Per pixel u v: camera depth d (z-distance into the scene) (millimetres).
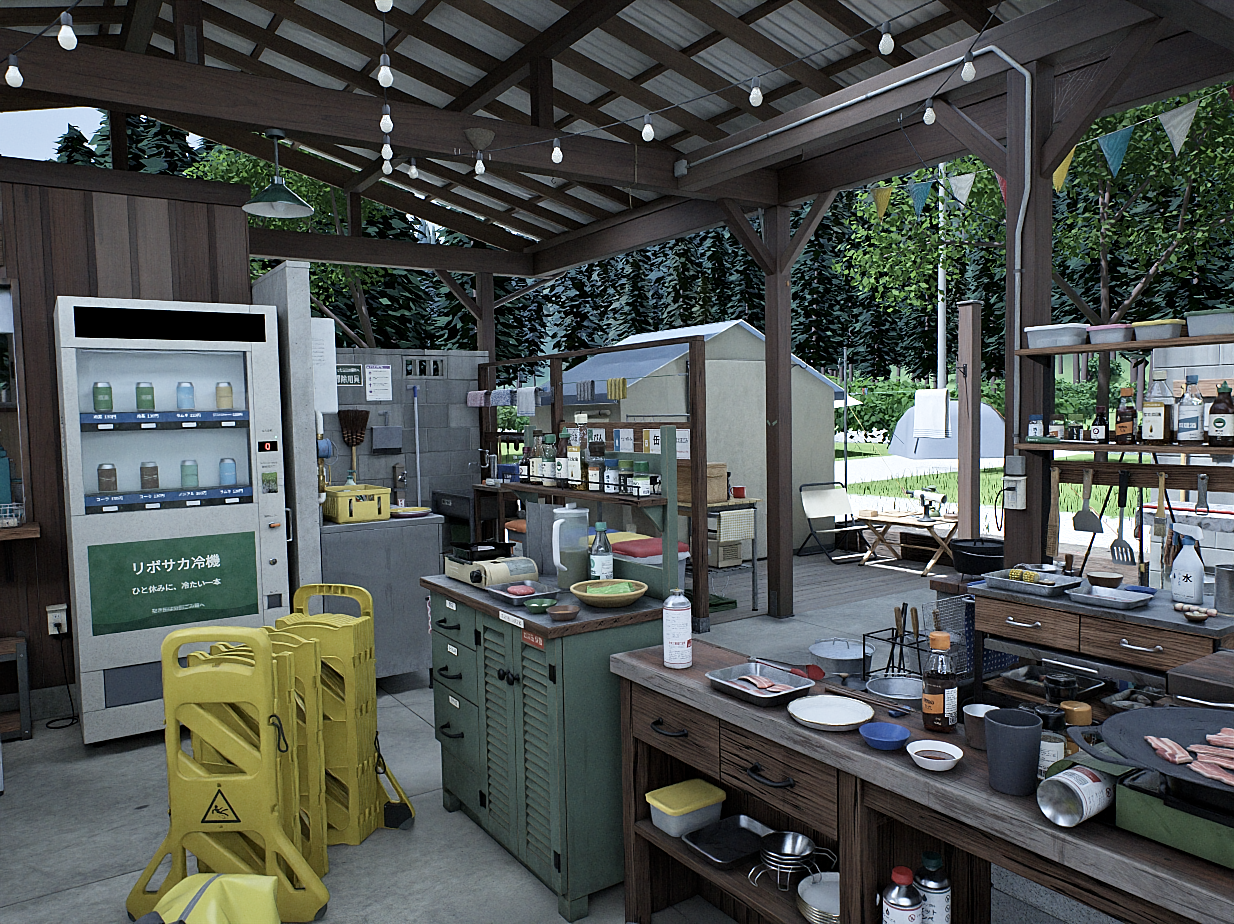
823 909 1772
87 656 3452
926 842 1779
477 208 7430
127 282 4109
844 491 7954
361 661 2755
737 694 1885
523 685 2420
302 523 3907
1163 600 2732
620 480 2527
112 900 2465
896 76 3731
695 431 5219
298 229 22202
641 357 7610
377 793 2886
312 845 2555
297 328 3861
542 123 4530
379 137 4049
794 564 7486
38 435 3940
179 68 3582
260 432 3775
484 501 6905
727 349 7407
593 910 2367
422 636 4254
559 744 2269
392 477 7321
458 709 2800
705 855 2019
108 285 4067
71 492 3400
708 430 7306
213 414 3674
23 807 3075
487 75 4977
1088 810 1254
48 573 3983
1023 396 3330
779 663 2082
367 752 2798
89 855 2724
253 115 3745
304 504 3909
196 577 3658
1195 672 2004
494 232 8032
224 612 3724
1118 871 1202
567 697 2274
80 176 3970
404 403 7352
